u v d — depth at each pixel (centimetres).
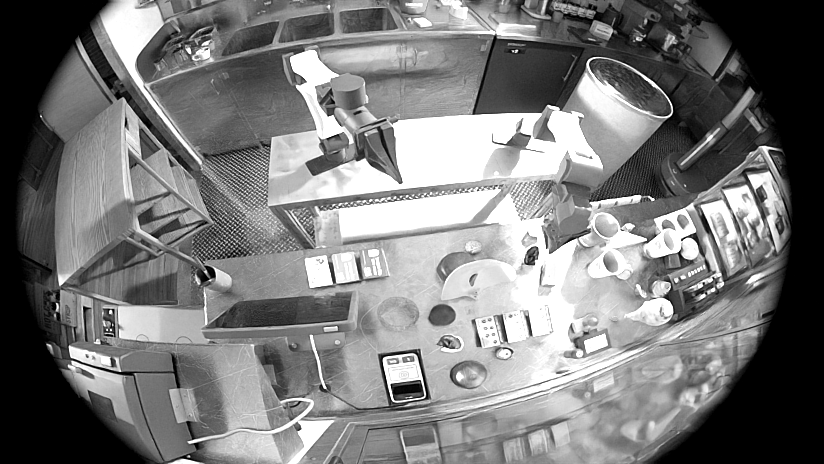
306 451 35.0
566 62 168.0
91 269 160.3
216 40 144.2
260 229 182.1
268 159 207.5
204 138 184.7
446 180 100.2
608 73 133.1
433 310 70.0
